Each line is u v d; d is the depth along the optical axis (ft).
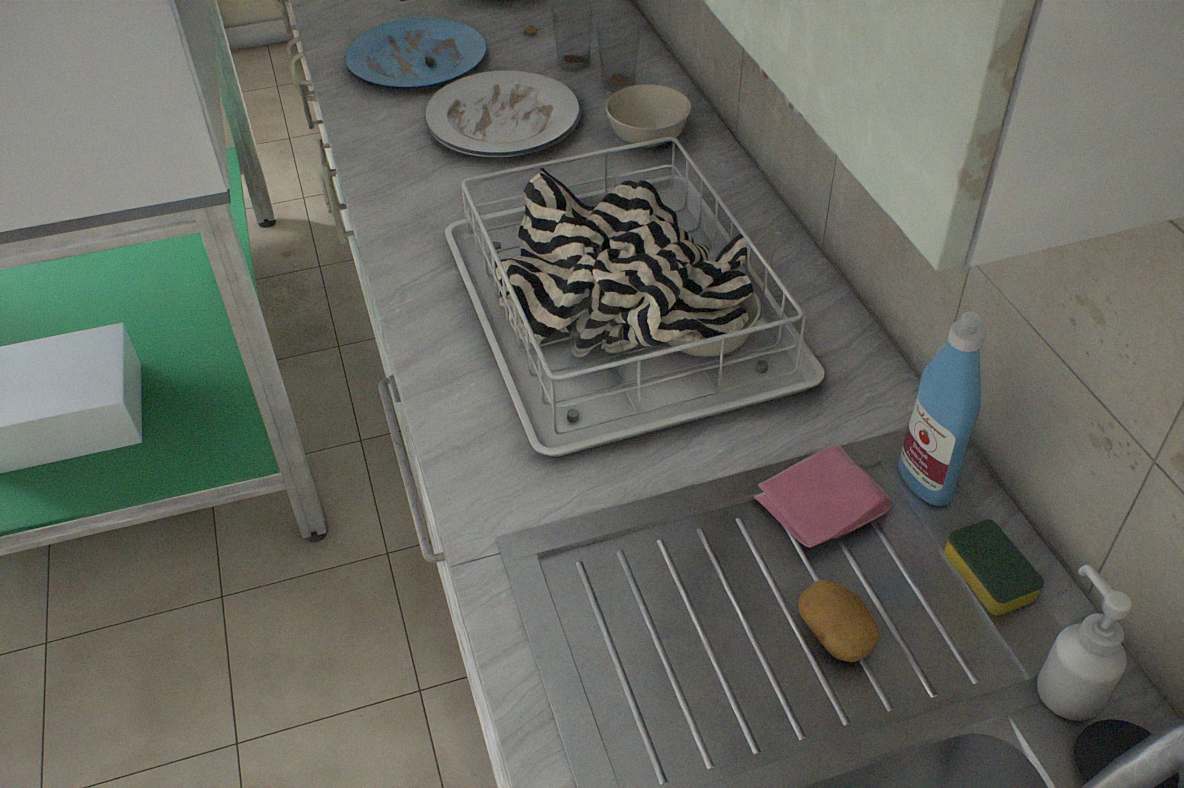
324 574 7.407
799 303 4.734
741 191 5.321
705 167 5.470
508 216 5.119
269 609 7.219
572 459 4.132
